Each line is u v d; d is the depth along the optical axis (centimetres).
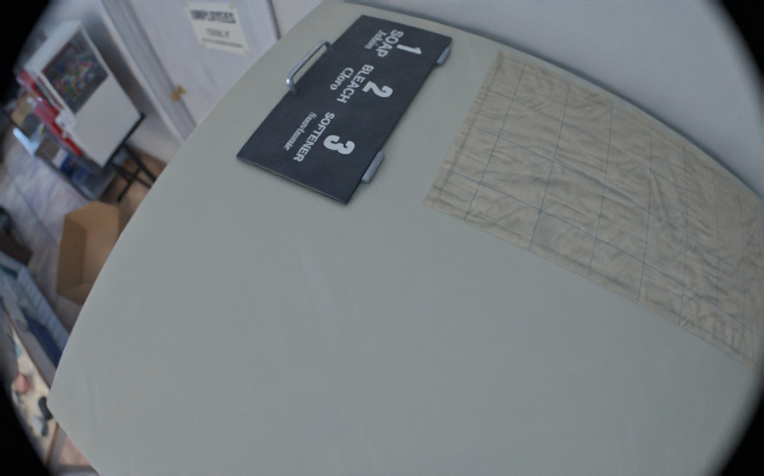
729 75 30.9
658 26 33.9
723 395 26.8
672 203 37.5
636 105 47.7
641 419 27.5
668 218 36.6
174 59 115.0
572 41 45.3
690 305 31.9
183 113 149.4
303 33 50.5
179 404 29.3
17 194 237.4
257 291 34.1
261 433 28.6
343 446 28.3
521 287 33.9
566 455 26.9
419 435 28.6
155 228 37.2
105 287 34.2
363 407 29.8
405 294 33.9
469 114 42.5
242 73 107.1
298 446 28.2
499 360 31.1
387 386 30.5
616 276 33.9
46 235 215.4
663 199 37.7
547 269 34.5
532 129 41.7
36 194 234.7
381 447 28.2
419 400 29.9
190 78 123.5
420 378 30.7
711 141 42.2
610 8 36.7
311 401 30.0
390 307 33.4
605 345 31.1
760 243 34.6
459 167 39.3
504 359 31.2
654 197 37.8
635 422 27.4
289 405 29.8
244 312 33.3
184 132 157.0
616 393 28.9
